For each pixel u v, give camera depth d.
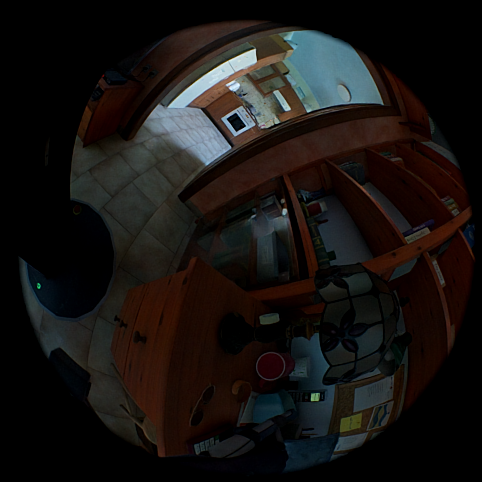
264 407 0.180
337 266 0.177
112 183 0.609
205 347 0.196
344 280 0.136
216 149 2.199
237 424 0.138
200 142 1.775
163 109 1.103
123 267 0.627
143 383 0.142
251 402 0.195
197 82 0.887
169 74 0.307
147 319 0.272
